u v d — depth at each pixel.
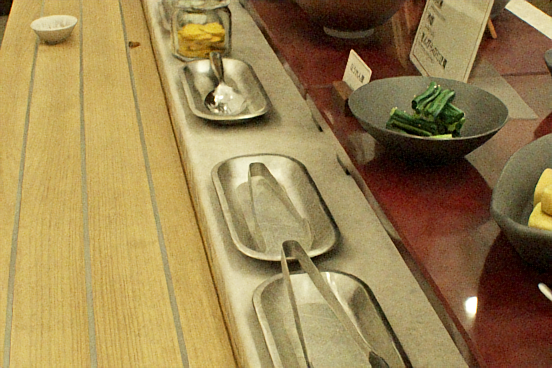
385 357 0.662
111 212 0.977
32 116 1.215
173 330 0.788
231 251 0.815
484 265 0.659
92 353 0.753
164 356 0.754
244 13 1.478
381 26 1.178
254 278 0.776
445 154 0.770
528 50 1.108
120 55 1.438
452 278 0.644
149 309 0.816
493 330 0.587
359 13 1.072
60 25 1.529
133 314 0.808
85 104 1.252
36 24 1.507
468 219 0.721
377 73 1.018
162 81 1.318
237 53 1.296
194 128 1.057
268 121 1.077
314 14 1.102
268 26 1.171
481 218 0.722
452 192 0.762
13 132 1.167
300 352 0.682
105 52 1.453
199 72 1.204
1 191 1.017
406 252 0.688
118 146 1.128
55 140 1.144
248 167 0.924
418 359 0.676
